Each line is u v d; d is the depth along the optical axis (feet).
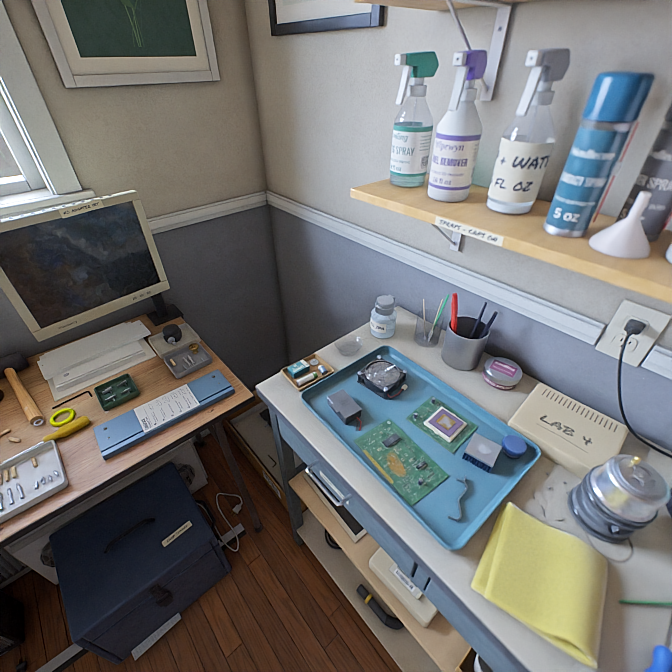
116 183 3.333
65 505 2.328
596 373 2.310
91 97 2.937
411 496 1.925
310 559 4.221
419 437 2.231
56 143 2.892
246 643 3.613
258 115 3.911
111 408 2.952
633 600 1.557
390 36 2.414
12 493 2.374
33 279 2.628
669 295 1.313
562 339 2.388
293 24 2.940
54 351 3.463
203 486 4.960
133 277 3.166
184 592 3.644
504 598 1.541
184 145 3.565
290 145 3.709
